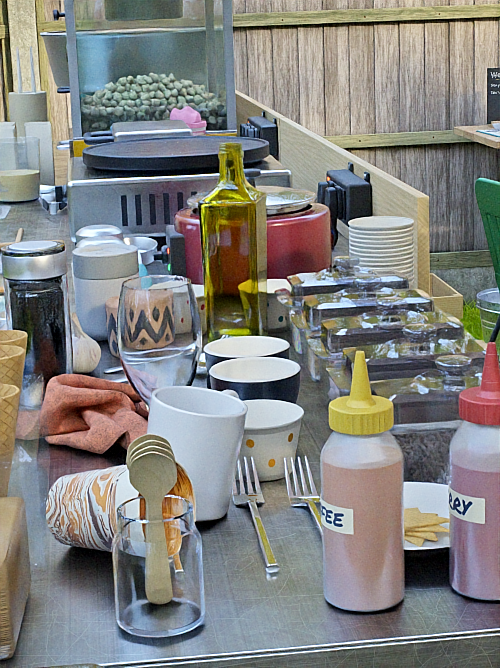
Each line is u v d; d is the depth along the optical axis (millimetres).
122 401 1405
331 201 2226
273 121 3259
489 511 974
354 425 956
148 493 925
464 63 5350
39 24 5093
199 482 1139
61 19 5132
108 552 1107
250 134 3255
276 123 3253
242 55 5242
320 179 2696
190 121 3251
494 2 5310
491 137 4861
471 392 991
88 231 1985
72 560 1094
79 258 1769
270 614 986
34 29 5064
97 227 1996
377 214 2184
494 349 973
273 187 2073
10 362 1183
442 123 5395
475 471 971
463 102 5385
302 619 976
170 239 2006
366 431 955
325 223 2014
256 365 1439
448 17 5269
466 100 5385
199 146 2631
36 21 5116
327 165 2608
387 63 5313
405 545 1089
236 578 1049
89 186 2421
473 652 952
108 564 1084
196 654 930
